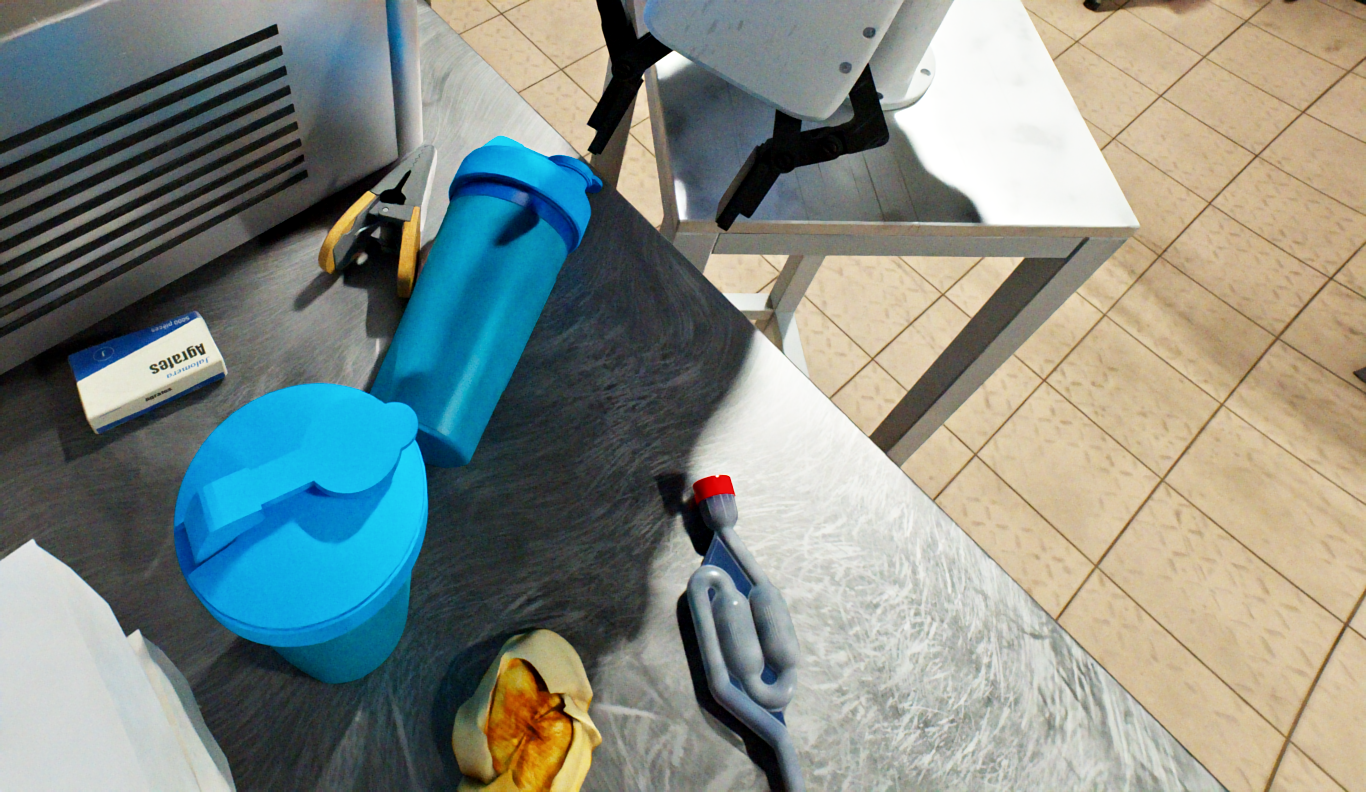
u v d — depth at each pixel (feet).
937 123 2.450
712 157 2.304
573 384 1.883
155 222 1.751
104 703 0.791
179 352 1.774
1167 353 5.520
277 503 1.088
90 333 1.858
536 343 1.933
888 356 5.331
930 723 1.563
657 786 1.469
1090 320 5.616
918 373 5.279
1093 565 4.692
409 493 1.148
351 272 2.000
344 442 1.104
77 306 1.759
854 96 1.407
